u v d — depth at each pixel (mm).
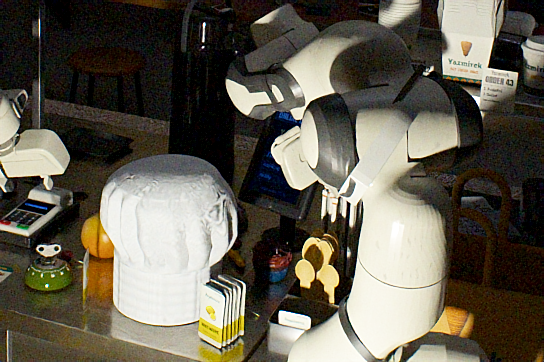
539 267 1776
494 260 1626
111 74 4305
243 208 2326
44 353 1981
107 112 2940
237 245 2211
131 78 4812
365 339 1336
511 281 1796
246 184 2231
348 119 1283
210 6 2479
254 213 2391
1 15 4984
